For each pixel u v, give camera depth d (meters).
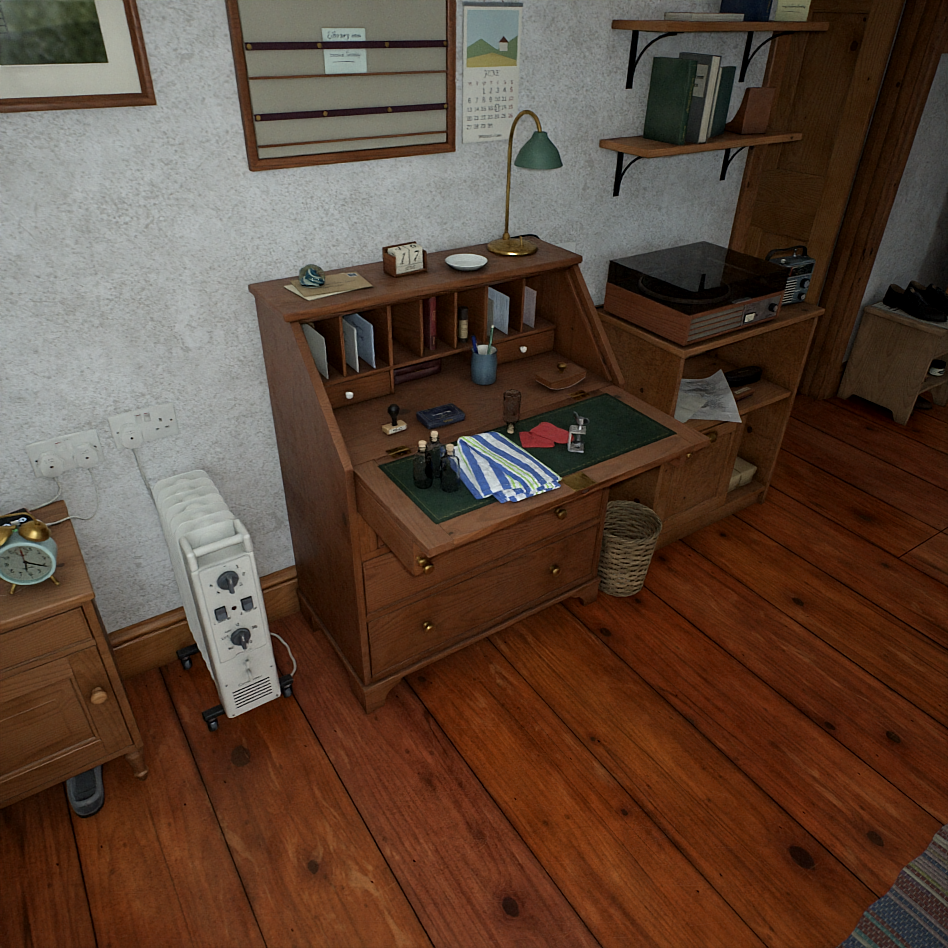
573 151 2.035
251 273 1.692
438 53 1.679
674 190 2.323
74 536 1.552
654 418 1.743
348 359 1.770
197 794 1.725
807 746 1.863
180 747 1.832
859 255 3.125
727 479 2.531
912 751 1.856
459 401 1.799
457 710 1.941
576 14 1.843
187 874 1.568
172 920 1.489
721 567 2.451
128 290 1.561
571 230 2.165
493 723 1.908
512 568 1.995
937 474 2.961
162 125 1.452
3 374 1.503
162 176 1.495
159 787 1.738
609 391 1.859
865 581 2.403
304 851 1.614
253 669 1.752
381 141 1.702
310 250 1.745
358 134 1.664
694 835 1.660
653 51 2.027
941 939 1.477
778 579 2.404
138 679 2.011
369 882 1.559
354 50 1.571
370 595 1.733
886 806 1.727
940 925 1.500
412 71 1.659
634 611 2.266
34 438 1.596
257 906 1.515
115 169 1.443
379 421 1.708
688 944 1.467
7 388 1.520
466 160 1.863
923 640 2.183
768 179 3.310
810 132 3.096
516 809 1.706
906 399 3.255
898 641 2.178
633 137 2.101
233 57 1.461
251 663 1.740
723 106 2.117
